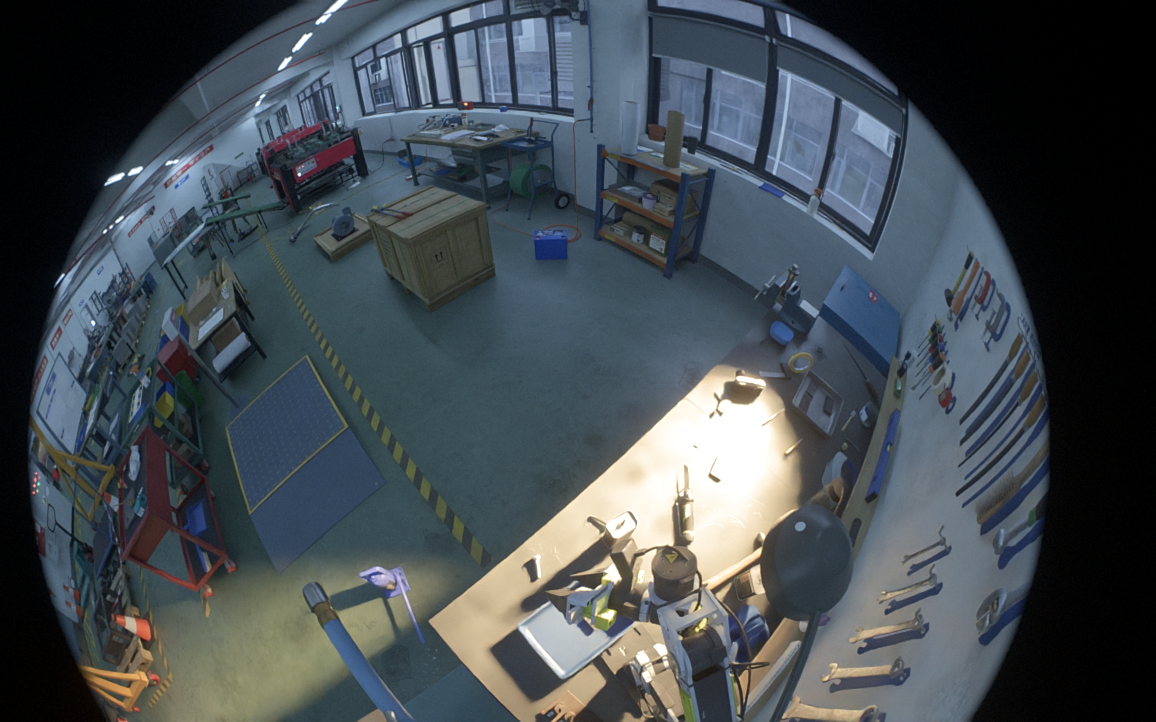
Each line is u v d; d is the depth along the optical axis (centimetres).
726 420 114.7
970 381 41.6
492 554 183.6
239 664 147.2
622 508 103.2
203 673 137.9
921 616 28.2
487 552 184.0
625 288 271.0
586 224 321.4
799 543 35.1
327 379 243.5
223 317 206.3
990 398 29.1
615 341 244.4
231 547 184.8
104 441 233.0
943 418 55.4
